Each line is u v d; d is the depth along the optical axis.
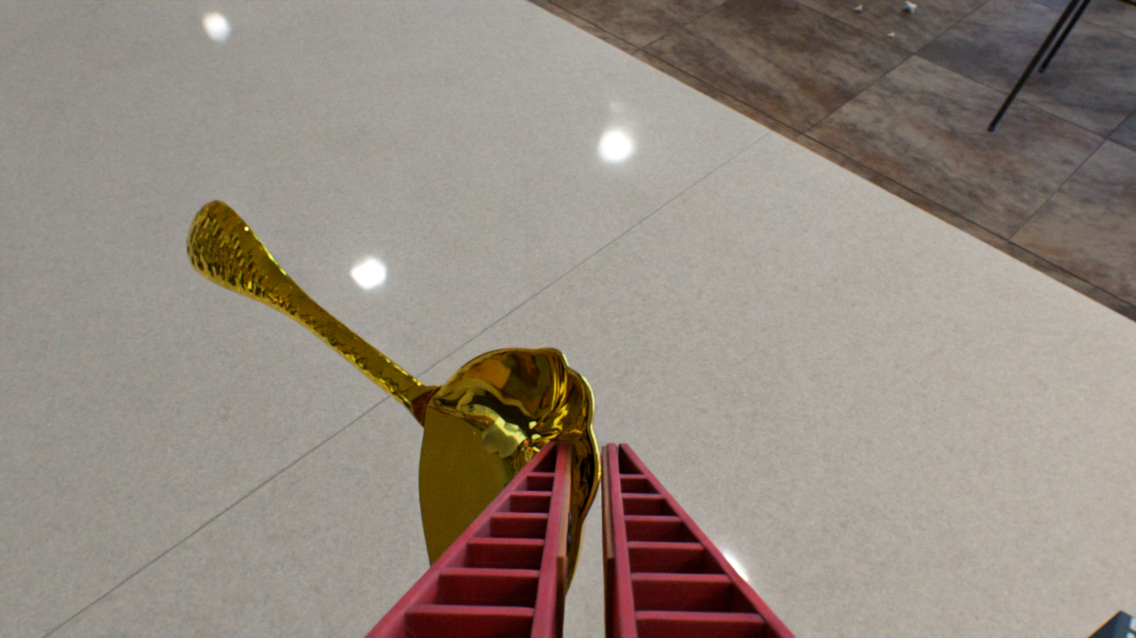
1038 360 0.564
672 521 0.129
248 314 0.577
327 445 0.510
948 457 0.513
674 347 0.565
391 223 0.640
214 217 0.289
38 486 0.488
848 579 0.460
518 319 0.579
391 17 0.838
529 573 0.109
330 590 0.450
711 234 0.639
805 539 0.475
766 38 2.741
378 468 0.500
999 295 0.603
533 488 0.152
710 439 0.518
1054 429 0.528
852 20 2.827
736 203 0.663
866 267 0.619
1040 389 0.548
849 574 0.462
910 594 0.455
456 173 0.681
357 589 0.451
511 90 0.759
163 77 0.762
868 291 0.603
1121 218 2.193
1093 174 2.311
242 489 0.489
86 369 0.544
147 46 0.795
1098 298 2.003
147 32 0.811
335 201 0.656
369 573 0.457
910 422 0.529
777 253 0.627
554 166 0.689
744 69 2.619
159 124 0.716
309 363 0.551
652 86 0.767
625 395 0.539
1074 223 2.177
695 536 0.123
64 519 0.474
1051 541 0.477
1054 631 0.443
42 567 0.456
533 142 0.709
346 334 0.237
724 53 2.677
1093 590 0.459
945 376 0.554
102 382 0.537
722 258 0.622
